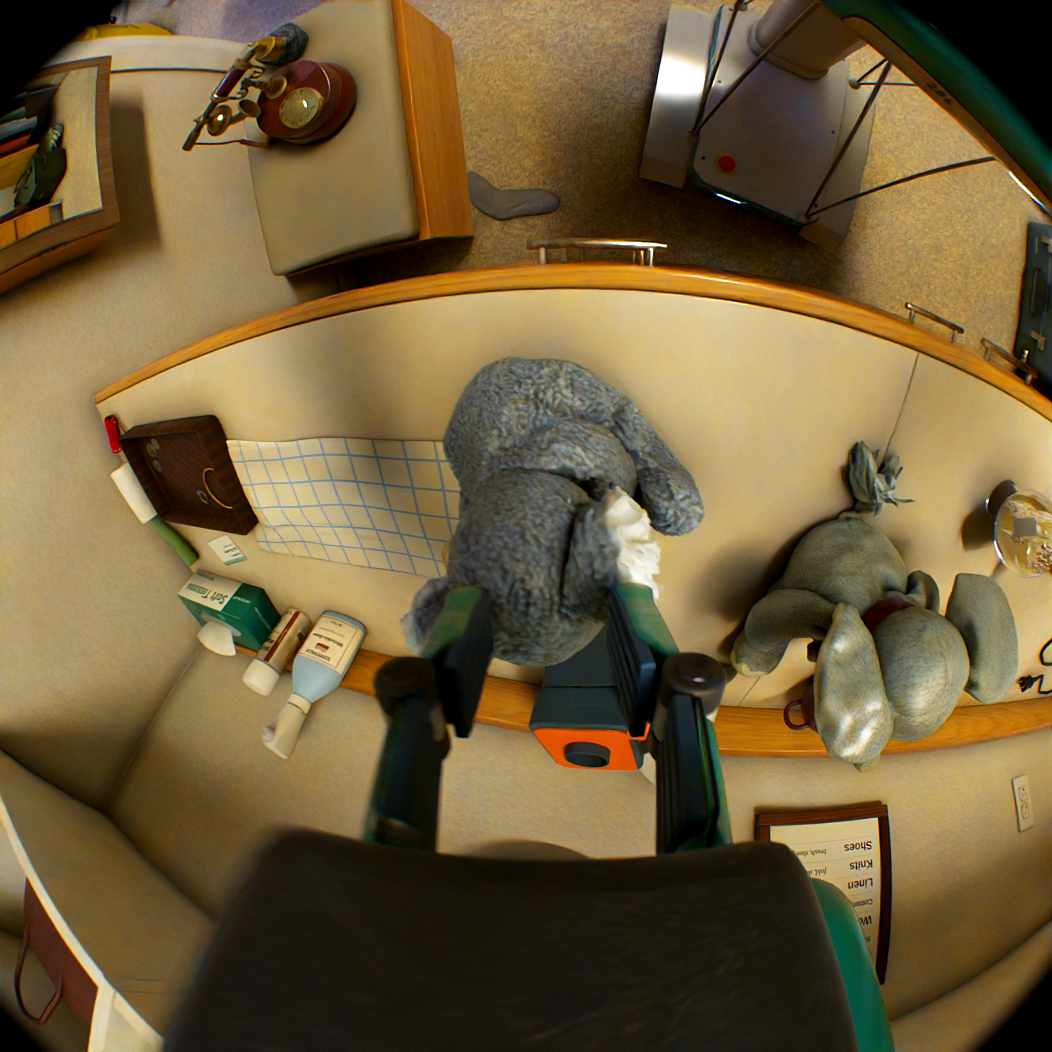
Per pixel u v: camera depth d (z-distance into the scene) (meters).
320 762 0.527
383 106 0.365
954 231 0.367
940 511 0.229
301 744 0.548
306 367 0.304
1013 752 0.291
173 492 0.481
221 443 0.376
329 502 0.414
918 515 0.241
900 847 0.300
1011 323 0.410
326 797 0.486
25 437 0.285
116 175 0.235
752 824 0.403
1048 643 0.232
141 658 0.550
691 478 0.268
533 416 0.222
